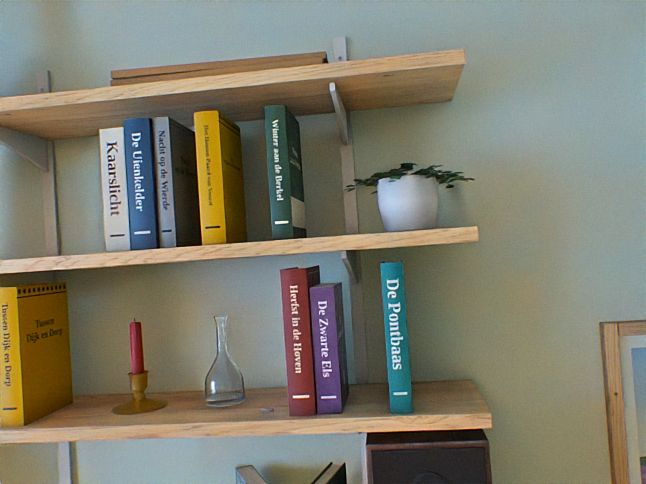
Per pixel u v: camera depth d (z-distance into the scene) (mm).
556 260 1082
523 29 1096
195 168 1068
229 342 1154
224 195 938
